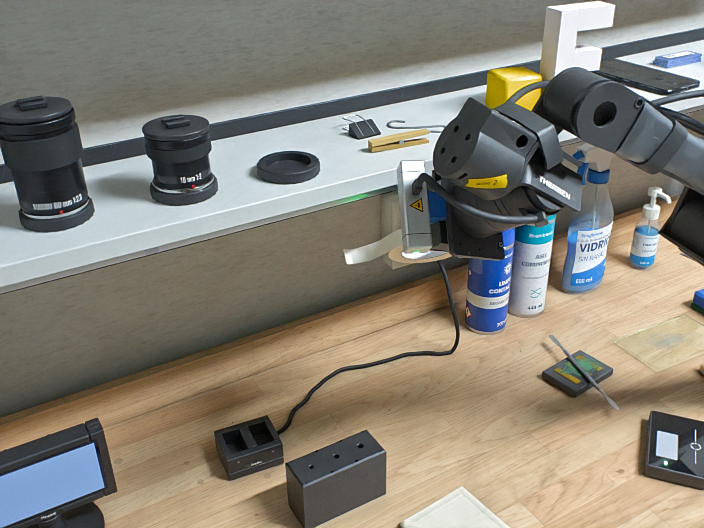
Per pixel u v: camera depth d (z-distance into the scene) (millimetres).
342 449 870
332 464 850
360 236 1150
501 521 861
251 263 1070
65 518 866
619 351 1140
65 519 864
